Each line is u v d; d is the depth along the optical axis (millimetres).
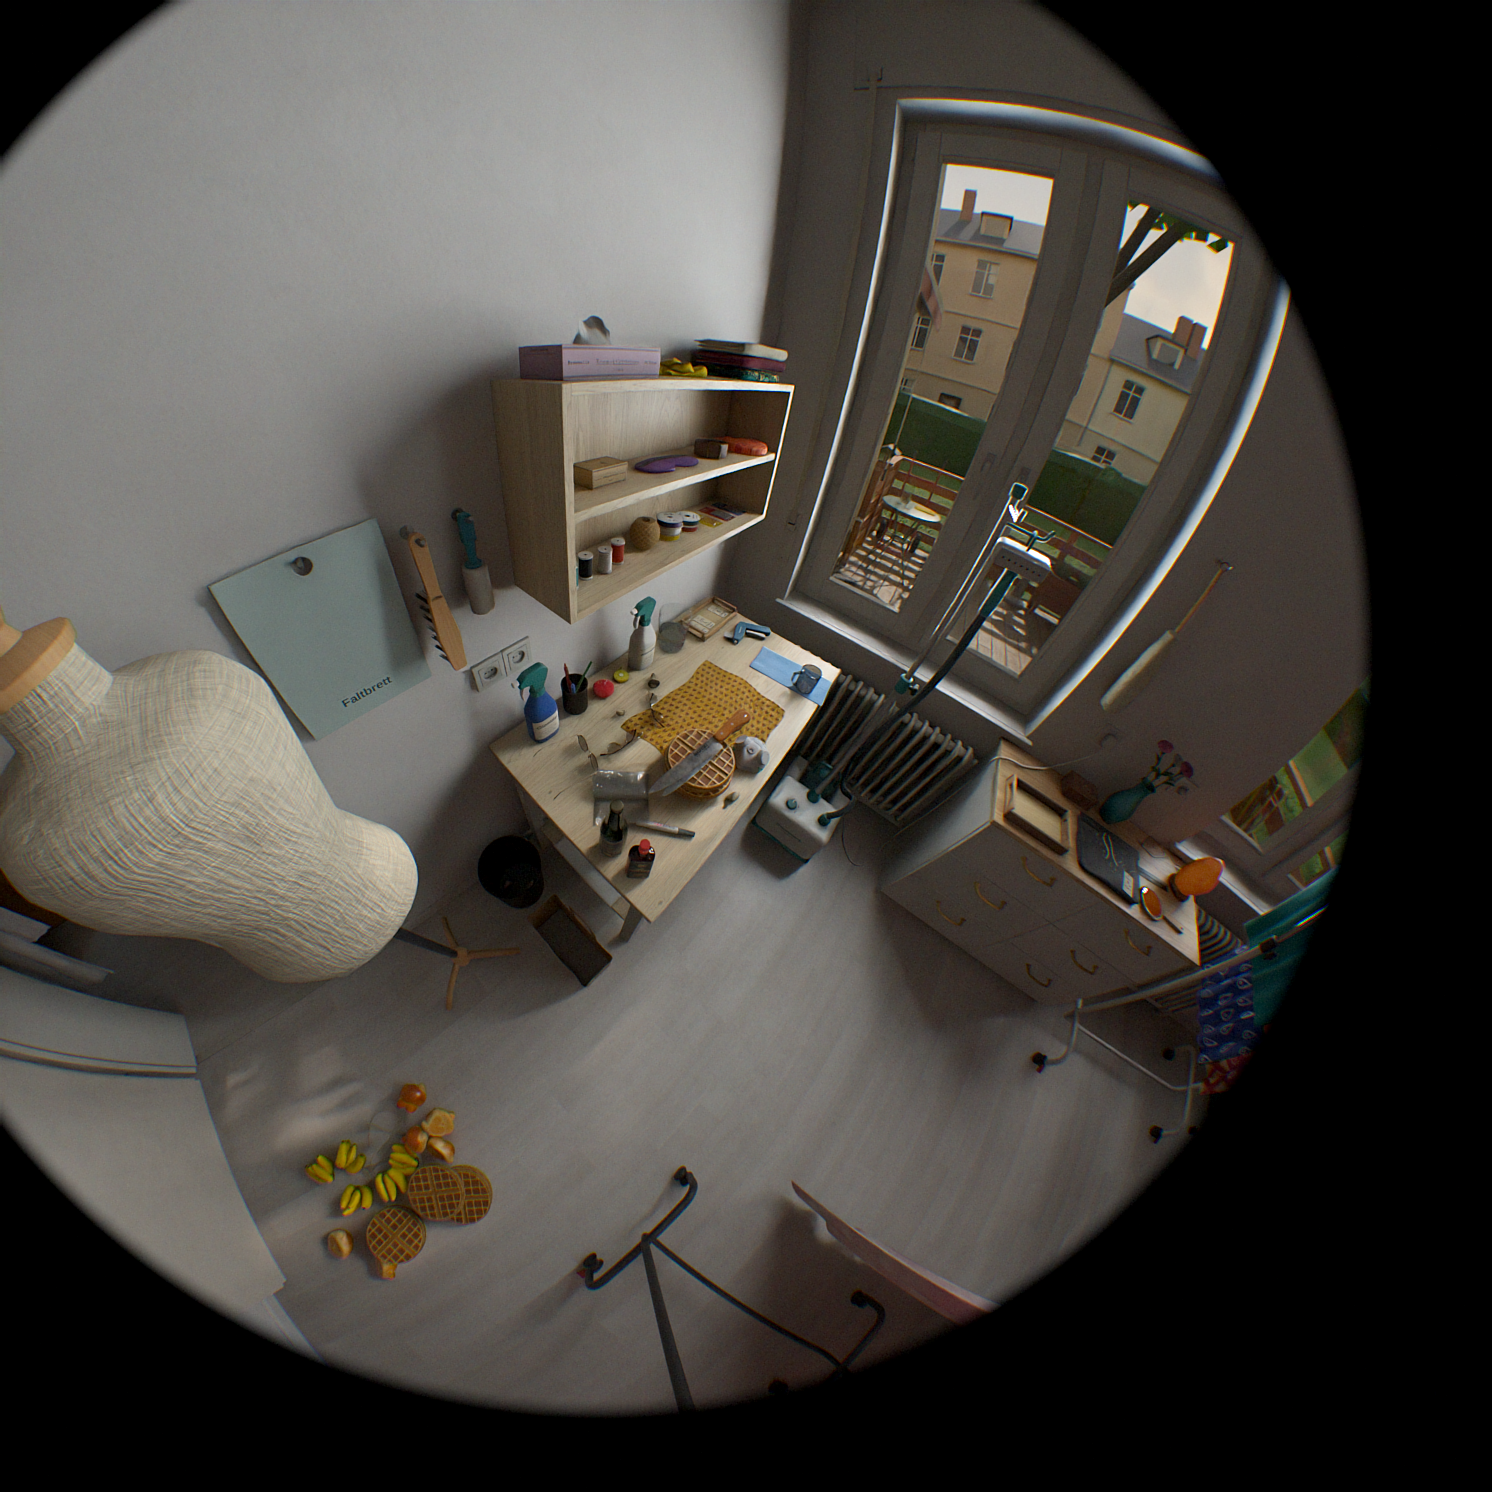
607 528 954
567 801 908
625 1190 615
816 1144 665
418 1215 493
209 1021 788
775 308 979
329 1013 940
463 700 898
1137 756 665
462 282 445
